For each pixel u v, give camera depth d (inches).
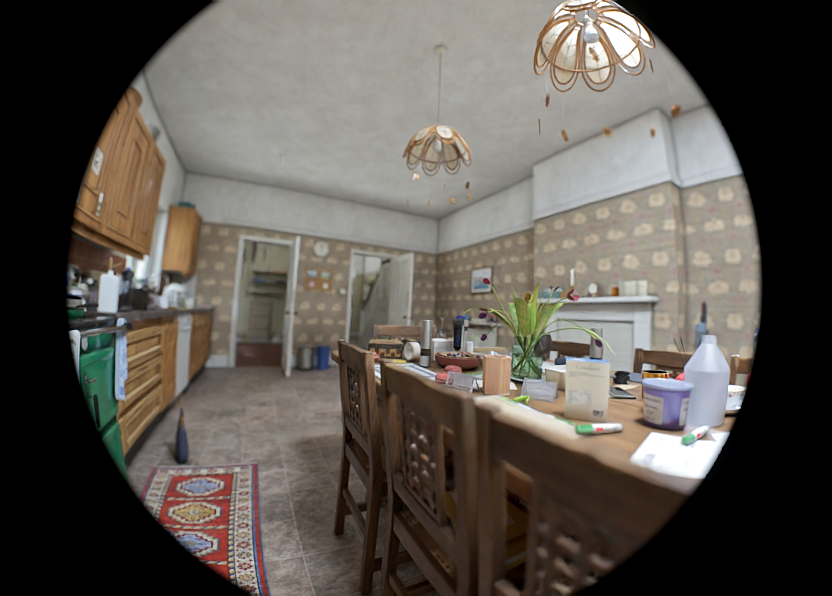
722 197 82.83
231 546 40.27
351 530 49.12
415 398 25.85
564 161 131.77
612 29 39.91
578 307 119.80
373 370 37.92
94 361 37.34
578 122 110.86
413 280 233.35
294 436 87.59
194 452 69.67
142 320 67.99
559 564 12.97
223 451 72.81
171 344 89.67
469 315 201.31
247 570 35.72
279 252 310.11
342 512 48.21
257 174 172.71
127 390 55.82
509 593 15.80
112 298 50.67
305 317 195.35
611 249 110.33
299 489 60.46
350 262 210.55
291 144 139.03
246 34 75.01
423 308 236.10
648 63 75.17
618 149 108.79
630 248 103.70
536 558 14.17
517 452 15.37
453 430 20.50
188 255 149.61
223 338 172.53
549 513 13.57
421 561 25.40
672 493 8.49
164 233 143.60
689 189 93.15
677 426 24.15
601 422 27.67
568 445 12.64
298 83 97.67
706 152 86.85
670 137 97.25
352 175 172.13
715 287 84.84
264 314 300.32
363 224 217.12
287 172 169.97
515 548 25.08
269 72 91.69
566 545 12.65
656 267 95.09
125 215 70.62
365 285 408.37
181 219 148.47
